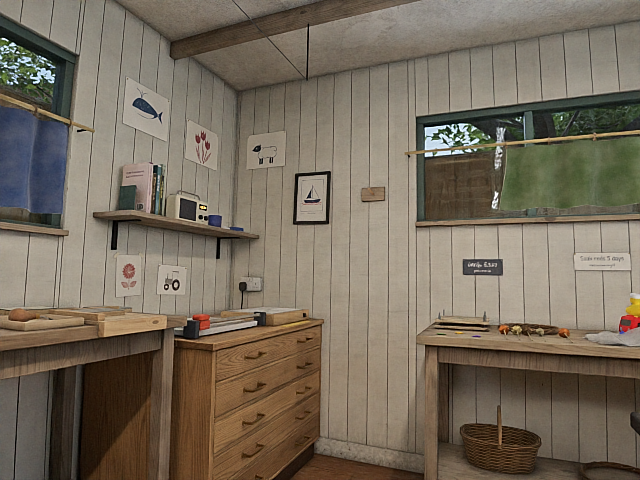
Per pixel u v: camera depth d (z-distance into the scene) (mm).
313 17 1906
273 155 2704
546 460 1828
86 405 1692
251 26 2044
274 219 2658
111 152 1889
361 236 2417
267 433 1807
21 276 1505
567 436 1916
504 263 2100
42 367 1014
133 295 1992
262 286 2647
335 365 2405
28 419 1511
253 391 1632
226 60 2451
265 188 2707
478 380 2096
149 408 1558
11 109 1414
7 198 1400
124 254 1950
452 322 1863
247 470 1651
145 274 2069
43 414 1565
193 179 2424
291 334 2045
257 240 2694
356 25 2085
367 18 2026
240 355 1626
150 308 2095
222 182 2690
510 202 2078
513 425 2012
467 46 2247
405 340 2261
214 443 1460
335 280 2455
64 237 1668
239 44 2277
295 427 2066
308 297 2513
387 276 2334
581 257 1963
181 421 1493
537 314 2018
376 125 2445
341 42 2242
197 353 1493
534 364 1519
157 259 2148
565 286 1982
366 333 2350
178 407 1504
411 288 2275
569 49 2069
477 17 1991
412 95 2375
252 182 2752
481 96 2222
